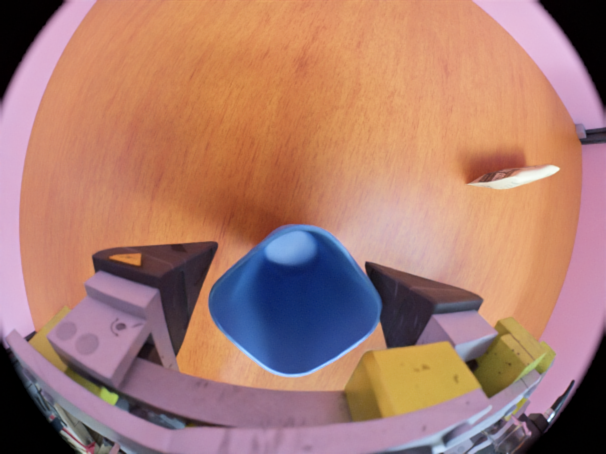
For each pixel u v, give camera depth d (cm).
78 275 17.1
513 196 19.5
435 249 19.2
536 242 20.9
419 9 16.0
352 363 20.2
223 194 17.4
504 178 14.6
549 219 20.8
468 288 20.3
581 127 17.7
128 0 12.8
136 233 17.2
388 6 15.8
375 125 17.5
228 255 18.0
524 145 18.9
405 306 7.1
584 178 20.6
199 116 16.5
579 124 18.2
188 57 15.5
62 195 15.8
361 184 18.0
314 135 17.3
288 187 17.7
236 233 17.8
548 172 13.4
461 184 18.7
